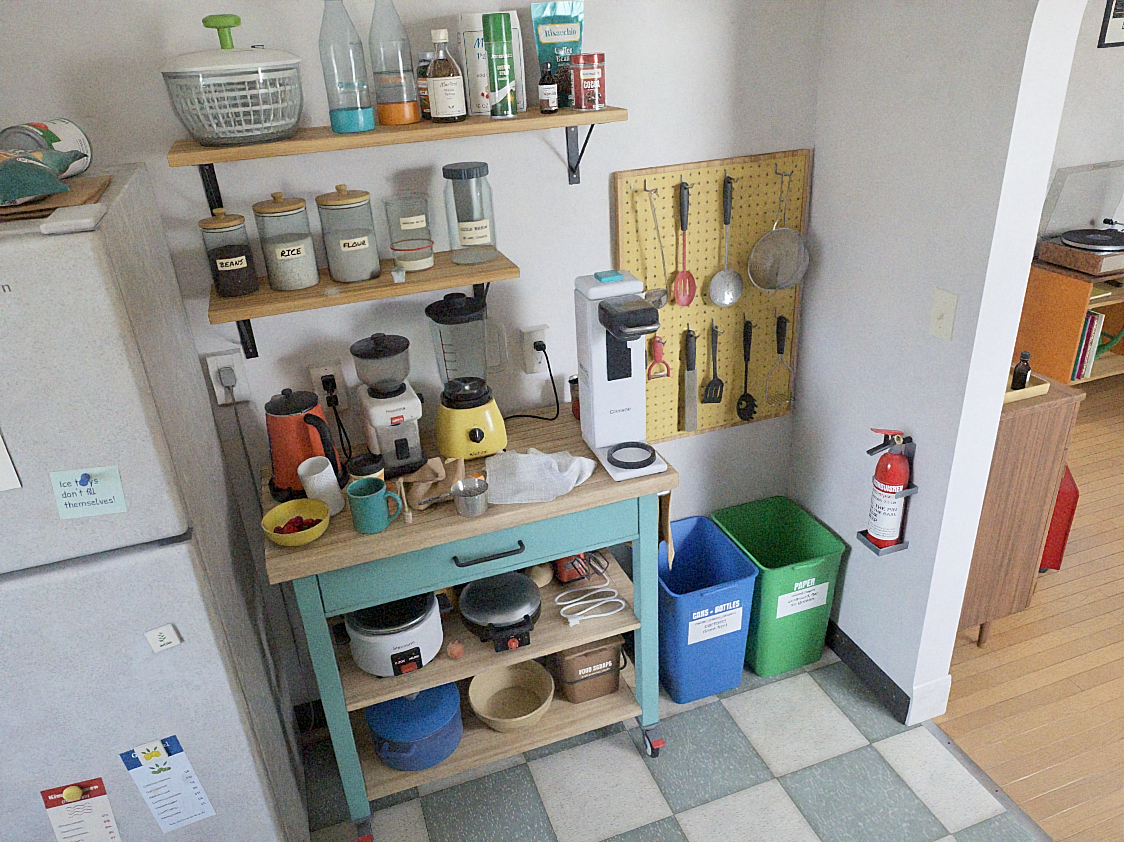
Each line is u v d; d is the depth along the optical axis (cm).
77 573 128.1
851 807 212.6
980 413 193.7
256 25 169.5
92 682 136.3
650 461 188.4
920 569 216.4
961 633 267.7
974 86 170.2
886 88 193.9
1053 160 384.7
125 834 150.8
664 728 239.4
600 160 205.4
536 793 221.8
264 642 199.7
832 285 228.0
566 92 186.2
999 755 224.4
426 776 207.5
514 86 172.7
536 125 172.9
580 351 193.3
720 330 235.2
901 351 206.8
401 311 204.1
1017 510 229.0
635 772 226.1
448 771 208.7
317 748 239.9
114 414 120.2
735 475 262.1
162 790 149.5
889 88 193.0
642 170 207.4
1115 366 403.0
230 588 163.1
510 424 217.6
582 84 176.2
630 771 226.5
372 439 197.9
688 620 231.1
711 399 242.1
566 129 199.4
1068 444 224.9
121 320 115.8
